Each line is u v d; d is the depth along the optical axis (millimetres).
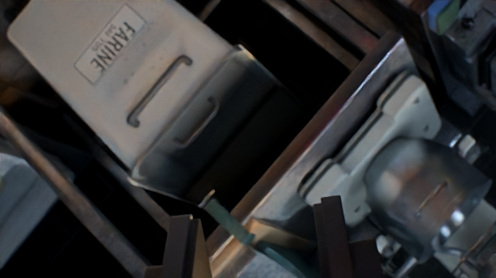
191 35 1919
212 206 1783
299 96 2520
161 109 1906
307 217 2101
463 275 1997
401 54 1790
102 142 2613
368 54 1751
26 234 2442
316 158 1832
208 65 1890
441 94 2391
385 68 1772
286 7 2495
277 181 1759
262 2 2614
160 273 207
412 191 1796
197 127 1898
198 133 1898
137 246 2590
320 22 2543
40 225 2708
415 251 1831
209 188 2286
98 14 2012
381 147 1884
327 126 1750
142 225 2598
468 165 1839
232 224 1762
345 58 2410
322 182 1827
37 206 2446
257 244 1851
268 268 1859
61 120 2658
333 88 2493
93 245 2636
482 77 2007
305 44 2545
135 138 1912
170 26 1941
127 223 2614
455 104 2373
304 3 1858
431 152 1830
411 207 1796
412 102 1826
